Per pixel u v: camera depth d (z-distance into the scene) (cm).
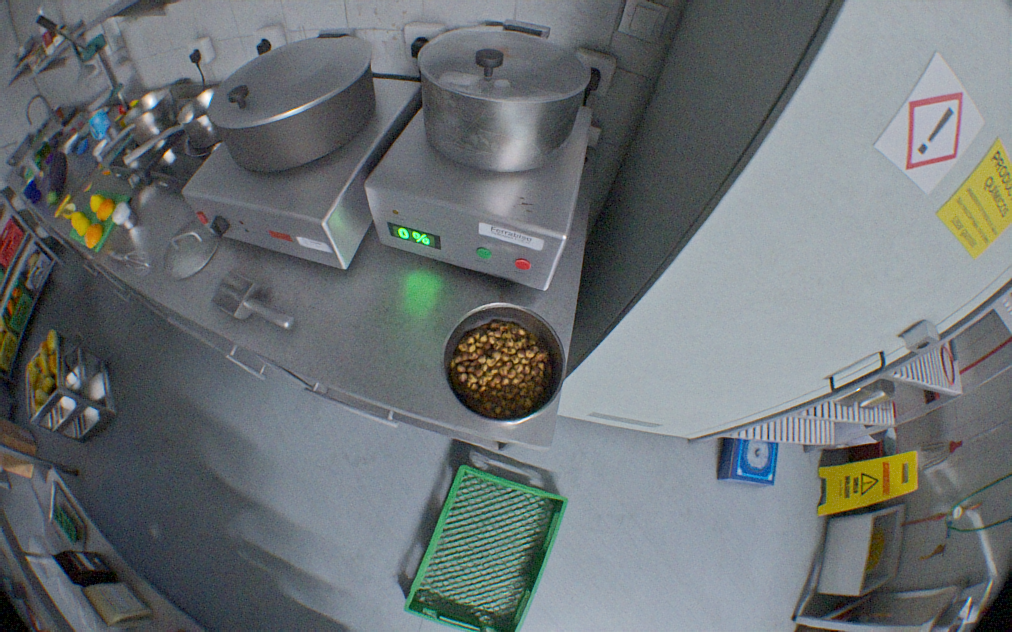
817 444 122.2
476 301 59.1
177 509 91.4
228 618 71.2
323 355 51.6
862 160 21.7
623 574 103.9
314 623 81.3
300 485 111.0
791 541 105.3
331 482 113.9
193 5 58.2
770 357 57.5
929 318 32.3
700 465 128.0
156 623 44.2
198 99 64.2
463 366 48.7
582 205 72.3
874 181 22.5
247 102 41.3
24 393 78.6
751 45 27.1
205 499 98.1
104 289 135.1
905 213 22.8
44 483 58.7
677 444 132.8
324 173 51.0
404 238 56.5
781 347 53.5
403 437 126.9
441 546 106.9
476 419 49.4
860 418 80.5
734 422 99.3
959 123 11.2
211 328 50.9
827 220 29.1
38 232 116.6
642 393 89.2
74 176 67.8
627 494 121.5
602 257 85.5
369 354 52.7
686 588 99.0
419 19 64.8
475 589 99.0
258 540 95.3
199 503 96.3
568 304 60.4
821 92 19.2
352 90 47.6
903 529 71.2
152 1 50.1
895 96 15.0
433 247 56.4
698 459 129.4
